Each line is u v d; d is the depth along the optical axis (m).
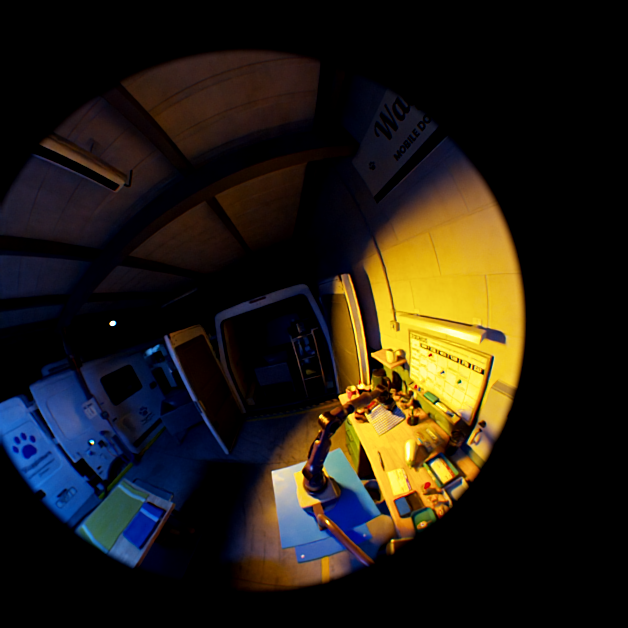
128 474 1.327
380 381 0.880
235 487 1.144
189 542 0.404
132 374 2.655
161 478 1.322
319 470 0.406
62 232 0.515
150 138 0.308
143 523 0.323
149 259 1.555
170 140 0.393
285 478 0.642
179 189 0.637
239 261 3.021
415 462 0.320
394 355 0.779
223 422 1.877
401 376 0.812
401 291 0.677
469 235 0.163
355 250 1.042
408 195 0.349
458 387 0.295
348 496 0.385
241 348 3.584
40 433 0.629
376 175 0.441
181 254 1.804
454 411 0.290
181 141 0.440
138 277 1.857
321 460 0.413
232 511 0.844
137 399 2.407
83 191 0.398
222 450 1.789
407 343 0.717
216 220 1.359
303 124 0.446
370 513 0.244
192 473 1.417
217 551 0.410
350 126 0.338
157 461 1.662
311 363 2.825
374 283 0.952
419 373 0.599
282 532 0.312
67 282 0.987
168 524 0.527
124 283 1.802
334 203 0.996
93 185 0.411
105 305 2.154
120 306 2.620
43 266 0.593
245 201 1.187
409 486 0.236
